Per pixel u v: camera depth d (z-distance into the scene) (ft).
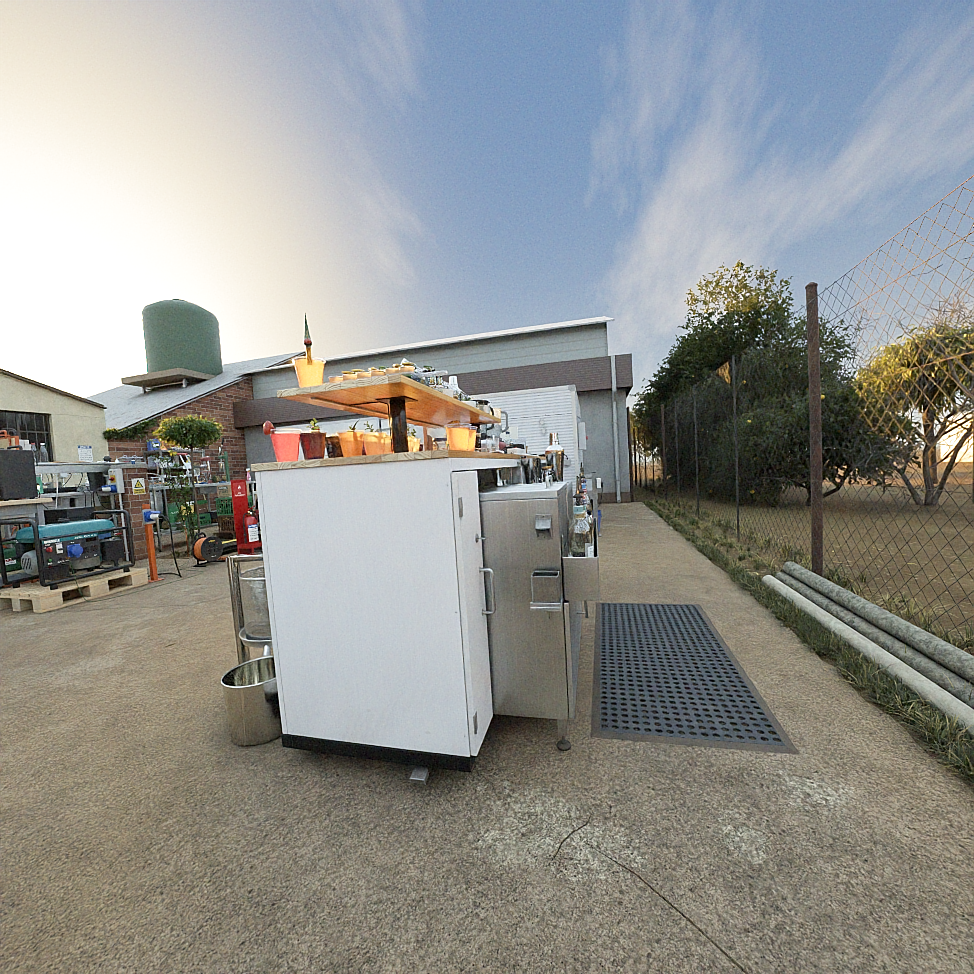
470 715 3.544
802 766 3.602
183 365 35.027
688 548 12.613
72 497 20.444
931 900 2.385
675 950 2.281
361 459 3.572
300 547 3.814
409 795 3.602
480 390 27.829
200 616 8.885
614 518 20.084
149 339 34.605
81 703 5.401
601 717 4.535
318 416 30.928
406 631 3.616
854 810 3.095
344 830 3.262
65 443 21.764
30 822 3.396
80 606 10.101
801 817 3.085
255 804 3.568
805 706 4.466
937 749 3.538
